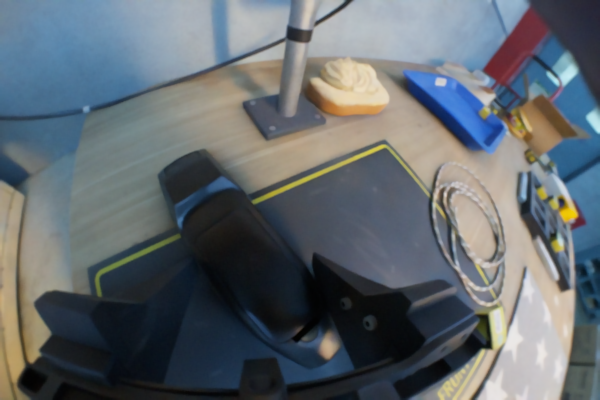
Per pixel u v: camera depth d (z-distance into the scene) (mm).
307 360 83
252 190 155
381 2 279
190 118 188
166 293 68
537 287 139
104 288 93
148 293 59
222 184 121
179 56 220
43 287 104
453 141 263
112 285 96
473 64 779
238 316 89
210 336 96
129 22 141
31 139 141
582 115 839
